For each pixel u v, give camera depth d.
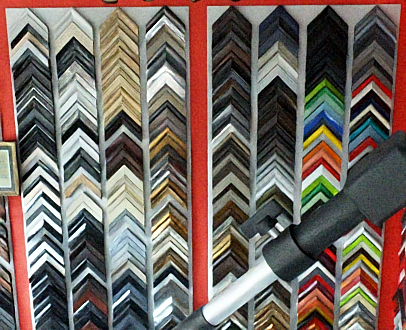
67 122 3.626
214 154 3.603
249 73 3.455
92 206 3.738
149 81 3.519
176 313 3.881
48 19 3.492
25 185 3.742
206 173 3.666
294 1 3.377
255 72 3.480
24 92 3.589
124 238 3.786
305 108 3.467
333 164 3.556
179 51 3.467
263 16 3.398
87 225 3.789
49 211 3.769
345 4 3.361
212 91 3.508
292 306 3.831
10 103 3.647
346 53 3.394
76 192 3.746
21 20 3.490
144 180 3.694
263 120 3.526
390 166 0.497
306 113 3.501
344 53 3.416
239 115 3.528
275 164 3.575
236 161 3.594
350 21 3.370
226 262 3.766
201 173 3.668
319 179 3.594
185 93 3.520
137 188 3.685
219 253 3.751
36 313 3.957
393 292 3.770
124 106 3.565
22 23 3.490
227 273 3.790
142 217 3.730
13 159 3.653
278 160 3.579
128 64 3.505
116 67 3.516
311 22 3.364
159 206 3.729
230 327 3.878
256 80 3.491
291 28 3.395
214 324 0.621
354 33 3.376
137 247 3.783
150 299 3.893
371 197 0.509
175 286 3.837
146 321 3.896
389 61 3.390
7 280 3.913
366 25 3.347
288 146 3.553
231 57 3.469
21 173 3.742
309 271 3.717
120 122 3.591
